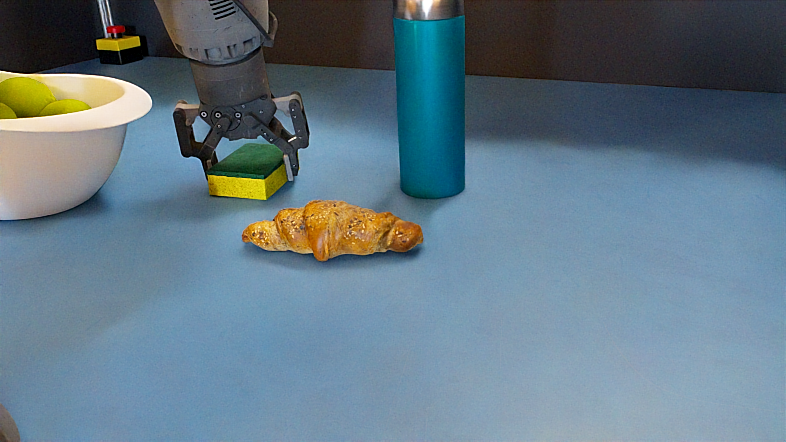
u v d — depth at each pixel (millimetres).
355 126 1039
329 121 1071
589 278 584
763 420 416
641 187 766
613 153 875
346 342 512
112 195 815
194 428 432
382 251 639
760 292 551
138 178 867
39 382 483
